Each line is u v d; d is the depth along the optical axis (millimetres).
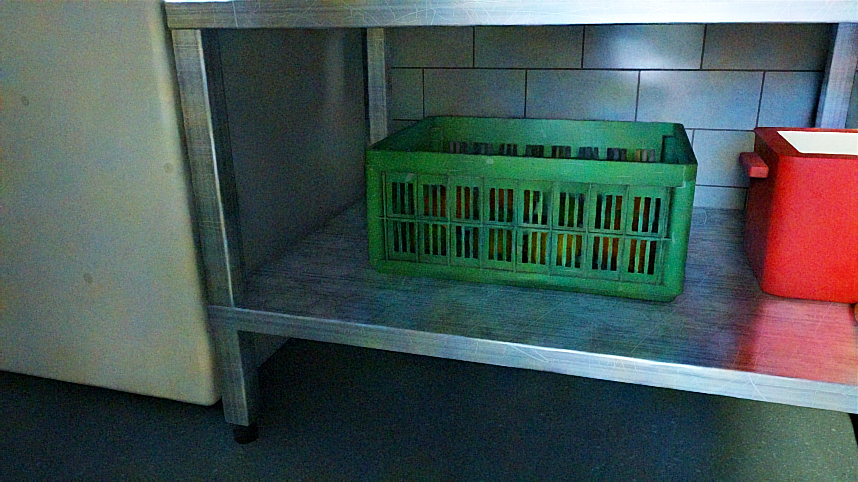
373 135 1261
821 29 1071
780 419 896
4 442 875
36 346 927
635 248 801
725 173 1184
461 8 601
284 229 1015
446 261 851
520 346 695
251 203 919
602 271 795
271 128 954
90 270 851
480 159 787
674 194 737
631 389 972
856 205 732
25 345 933
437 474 801
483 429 885
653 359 659
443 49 1259
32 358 938
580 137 1029
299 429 892
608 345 688
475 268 836
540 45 1206
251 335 837
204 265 785
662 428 881
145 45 721
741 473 793
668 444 848
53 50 758
